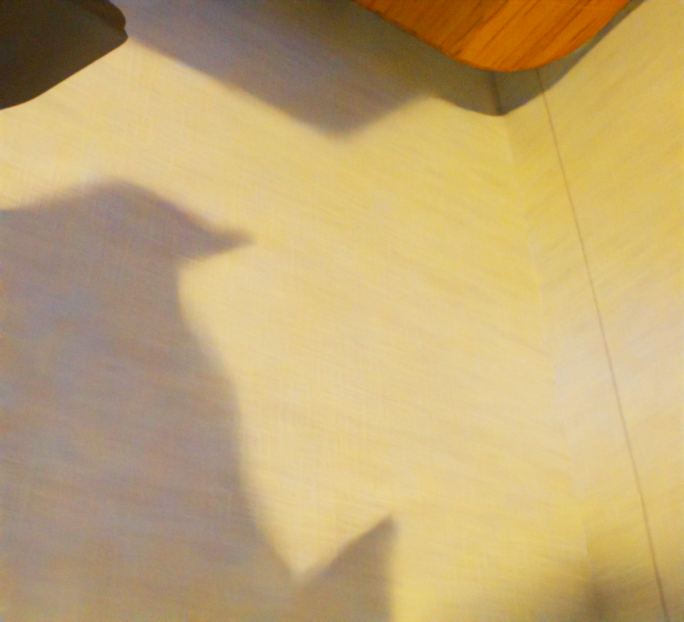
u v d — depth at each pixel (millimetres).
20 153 194
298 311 218
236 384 195
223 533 174
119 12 75
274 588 174
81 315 181
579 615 219
